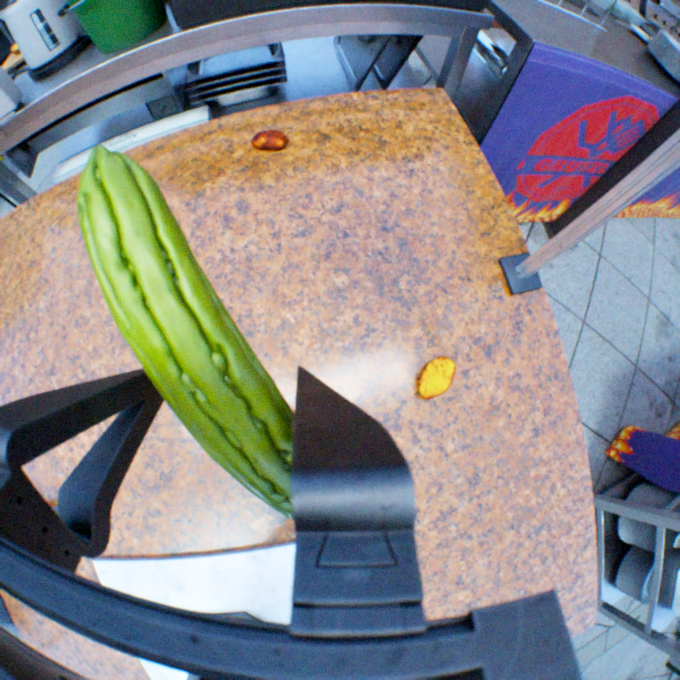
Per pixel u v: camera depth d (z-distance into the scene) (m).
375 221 0.489
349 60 0.770
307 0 0.385
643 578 0.700
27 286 0.450
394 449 0.058
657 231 1.378
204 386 0.094
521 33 0.429
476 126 0.780
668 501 0.715
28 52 0.292
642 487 0.884
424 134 0.529
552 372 0.455
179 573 0.367
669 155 0.169
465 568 0.396
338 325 0.456
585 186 0.995
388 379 0.445
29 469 0.390
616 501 0.853
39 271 0.457
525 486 0.421
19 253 0.462
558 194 1.051
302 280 0.467
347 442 0.061
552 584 0.389
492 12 0.464
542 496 0.419
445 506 0.414
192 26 0.380
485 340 0.460
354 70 0.759
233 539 0.396
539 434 0.437
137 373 0.104
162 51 0.397
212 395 0.095
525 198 1.053
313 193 0.494
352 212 0.490
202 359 0.093
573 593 0.383
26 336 0.433
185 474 0.410
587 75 0.473
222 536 0.396
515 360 0.456
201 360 0.093
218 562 0.375
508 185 0.952
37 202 0.485
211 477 0.411
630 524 0.825
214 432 0.099
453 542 0.404
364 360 0.449
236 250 0.472
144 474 0.406
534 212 1.188
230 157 0.505
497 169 0.861
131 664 0.329
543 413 0.443
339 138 0.519
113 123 0.755
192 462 0.414
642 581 0.697
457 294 0.471
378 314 0.461
